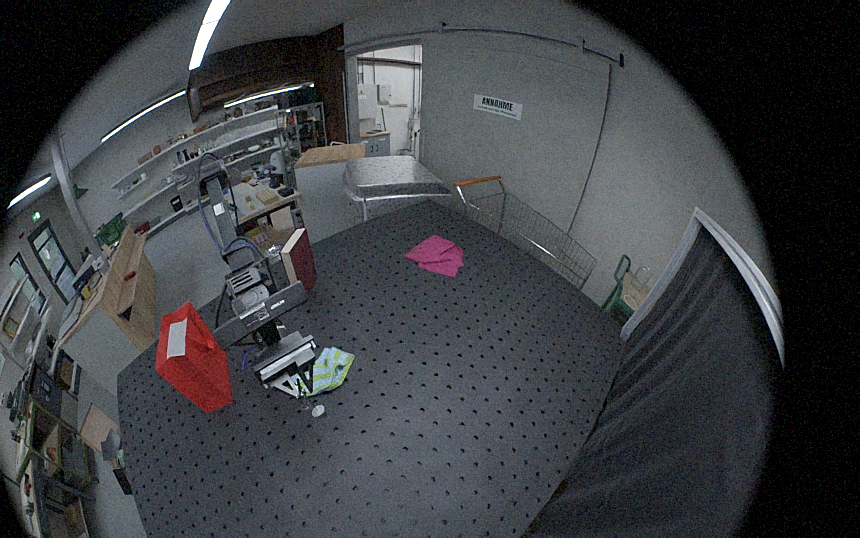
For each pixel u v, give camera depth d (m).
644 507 0.192
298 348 0.391
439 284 0.950
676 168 0.435
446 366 0.754
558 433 0.620
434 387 0.718
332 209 2.336
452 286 0.944
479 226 1.216
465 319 0.853
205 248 2.864
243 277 0.336
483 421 0.657
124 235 1.695
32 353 0.793
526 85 0.840
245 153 3.835
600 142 0.799
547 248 1.591
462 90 1.196
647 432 0.317
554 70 0.603
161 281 2.553
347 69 1.725
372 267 1.009
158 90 1.133
